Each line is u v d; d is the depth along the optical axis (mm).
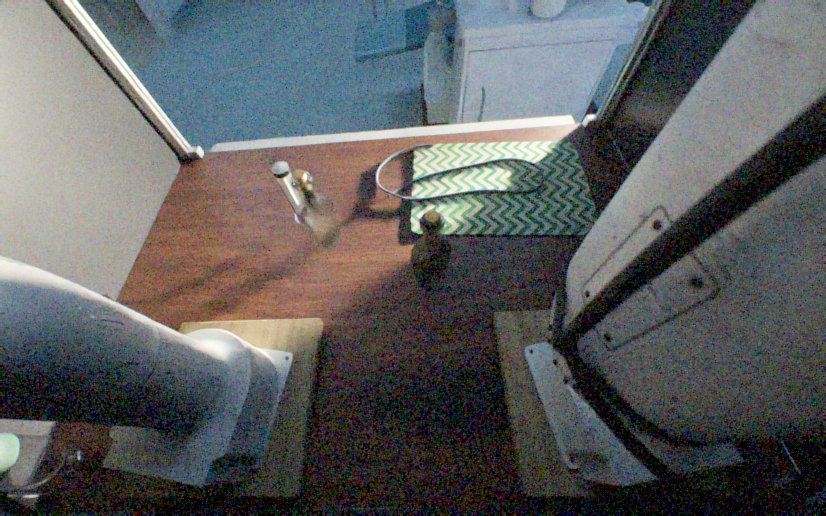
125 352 209
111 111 499
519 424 348
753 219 57
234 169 625
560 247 479
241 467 332
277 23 2829
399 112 2030
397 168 592
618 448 268
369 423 375
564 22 961
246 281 489
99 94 481
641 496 309
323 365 414
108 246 482
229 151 654
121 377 209
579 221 497
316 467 356
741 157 57
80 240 442
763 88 53
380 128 1961
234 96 2268
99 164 475
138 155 544
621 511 285
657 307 82
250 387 320
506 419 367
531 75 1109
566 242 483
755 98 55
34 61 399
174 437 297
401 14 1677
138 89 528
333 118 2049
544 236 491
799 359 58
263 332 426
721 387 74
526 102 1196
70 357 176
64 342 172
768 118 53
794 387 61
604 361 111
